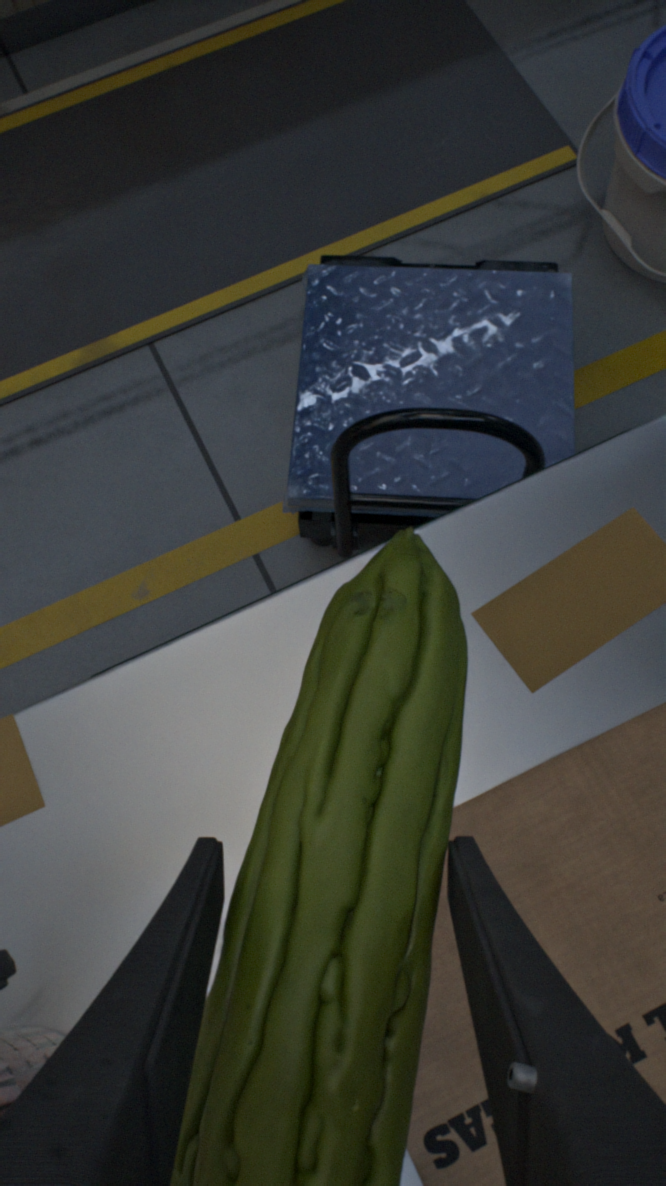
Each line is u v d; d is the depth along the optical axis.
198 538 1.468
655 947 0.418
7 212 1.694
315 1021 0.152
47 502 1.500
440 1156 0.394
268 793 0.174
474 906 0.149
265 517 1.475
